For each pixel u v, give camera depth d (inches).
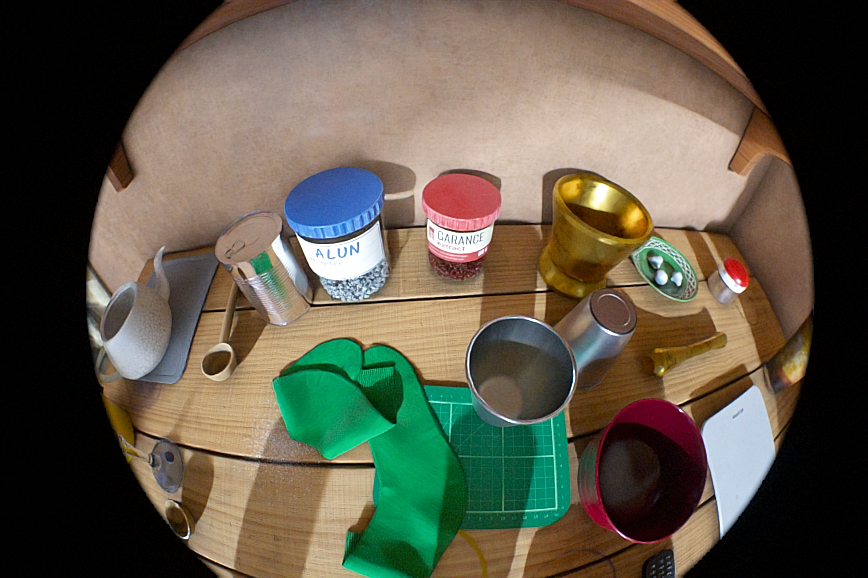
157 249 14.57
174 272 13.68
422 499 8.54
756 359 12.06
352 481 8.88
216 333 11.80
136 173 9.82
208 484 7.72
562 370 8.55
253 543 6.76
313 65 9.22
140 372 8.59
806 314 10.97
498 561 7.42
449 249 12.30
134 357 8.19
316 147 12.27
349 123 11.65
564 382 8.24
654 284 14.86
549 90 11.22
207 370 9.93
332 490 8.60
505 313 13.46
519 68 10.37
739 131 11.74
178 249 15.13
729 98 10.01
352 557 6.74
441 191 11.89
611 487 8.54
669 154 13.93
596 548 7.46
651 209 17.53
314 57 8.95
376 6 7.75
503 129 12.76
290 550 6.96
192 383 10.14
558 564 7.22
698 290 15.11
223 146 10.95
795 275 12.35
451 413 10.52
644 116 12.07
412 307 13.40
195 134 9.89
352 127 11.83
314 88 10.03
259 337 11.93
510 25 8.82
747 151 11.85
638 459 8.97
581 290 13.74
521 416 9.77
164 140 9.32
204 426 9.13
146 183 10.65
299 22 7.55
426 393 10.94
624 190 12.53
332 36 8.41
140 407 8.71
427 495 8.63
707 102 10.70
